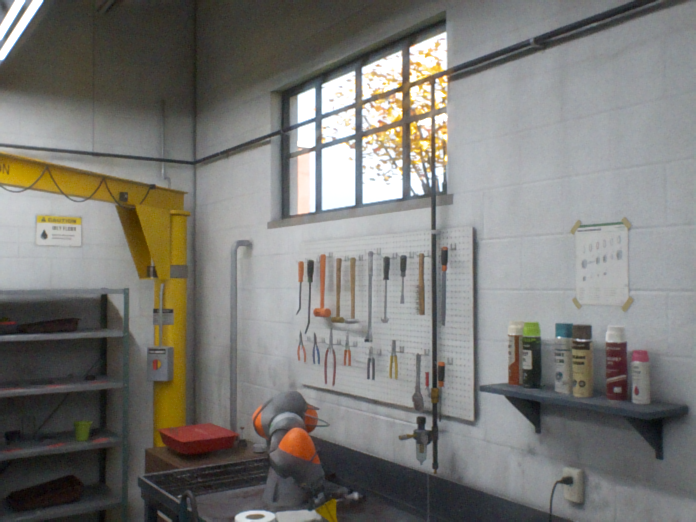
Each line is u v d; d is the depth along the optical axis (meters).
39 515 4.412
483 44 3.055
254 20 4.810
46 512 4.468
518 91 2.890
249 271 4.814
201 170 5.502
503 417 2.929
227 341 5.078
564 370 2.544
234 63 5.053
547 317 2.752
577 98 2.654
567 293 2.677
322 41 4.106
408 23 3.471
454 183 3.188
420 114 3.522
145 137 5.397
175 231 5.074
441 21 3.398
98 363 5.169
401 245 3.449
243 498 3.409
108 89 5.259
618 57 2.515
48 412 4.981
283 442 2.588
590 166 2.603
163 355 4.937
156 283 5.078
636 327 2.441
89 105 5.184
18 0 3.430
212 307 5.296
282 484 3.303
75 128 5.128
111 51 5.279
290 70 4.403
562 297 2.695
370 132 3.860
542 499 2.759
